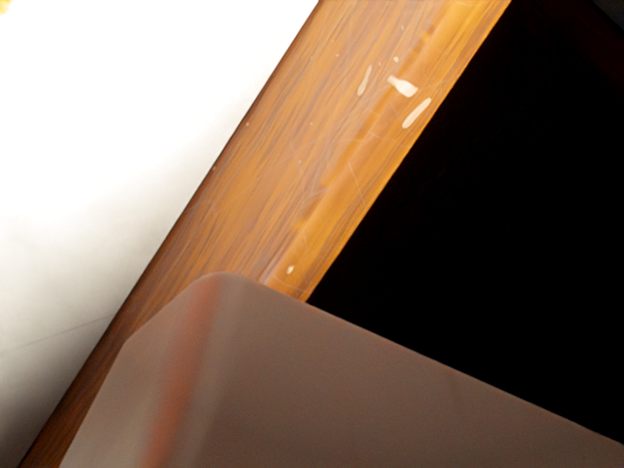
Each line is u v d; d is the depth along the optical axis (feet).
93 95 1.118
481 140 6.233
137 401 0.472
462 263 6.640
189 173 1.216
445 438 0.506
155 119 1.164
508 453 0.520
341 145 1.147
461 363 7.076
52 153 1.128
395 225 6.240
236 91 1.194
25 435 1.284
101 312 1.250
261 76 1.199
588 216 6.964
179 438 0.436
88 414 0.519
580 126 6.546
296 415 0.471
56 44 1.075
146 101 1.149
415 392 0.518
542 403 7.501
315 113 1.170
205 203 1.226
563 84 6.319
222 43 1.158
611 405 7.127
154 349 0.497
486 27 1.137
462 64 1.145
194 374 0.463
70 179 1.152
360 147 1.145
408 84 1.131
